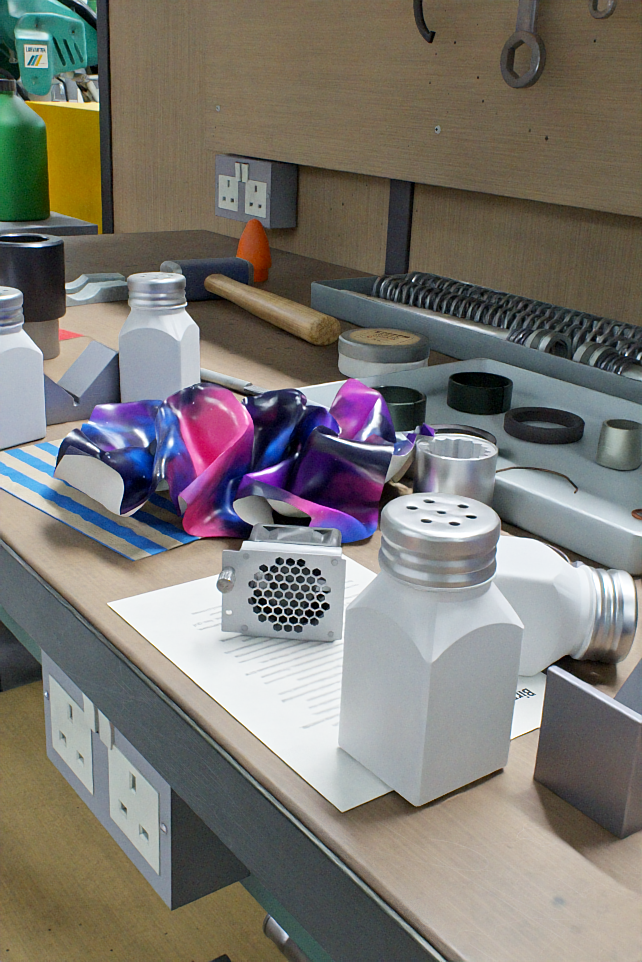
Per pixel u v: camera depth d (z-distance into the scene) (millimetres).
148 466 601
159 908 1257
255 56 1458
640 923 322
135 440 672
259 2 1430
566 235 1132
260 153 1488
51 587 515
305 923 365
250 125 1496
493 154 1142
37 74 3630
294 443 605
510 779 385
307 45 1364
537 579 434
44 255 862
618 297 1092
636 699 396
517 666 374
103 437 651
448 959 308
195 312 1101
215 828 409
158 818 500
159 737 437
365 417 650
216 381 844
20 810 1410
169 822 491
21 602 547
